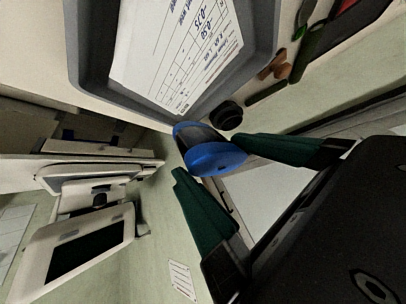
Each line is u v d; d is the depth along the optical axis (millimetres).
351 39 190
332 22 153
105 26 99
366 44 196
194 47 131
